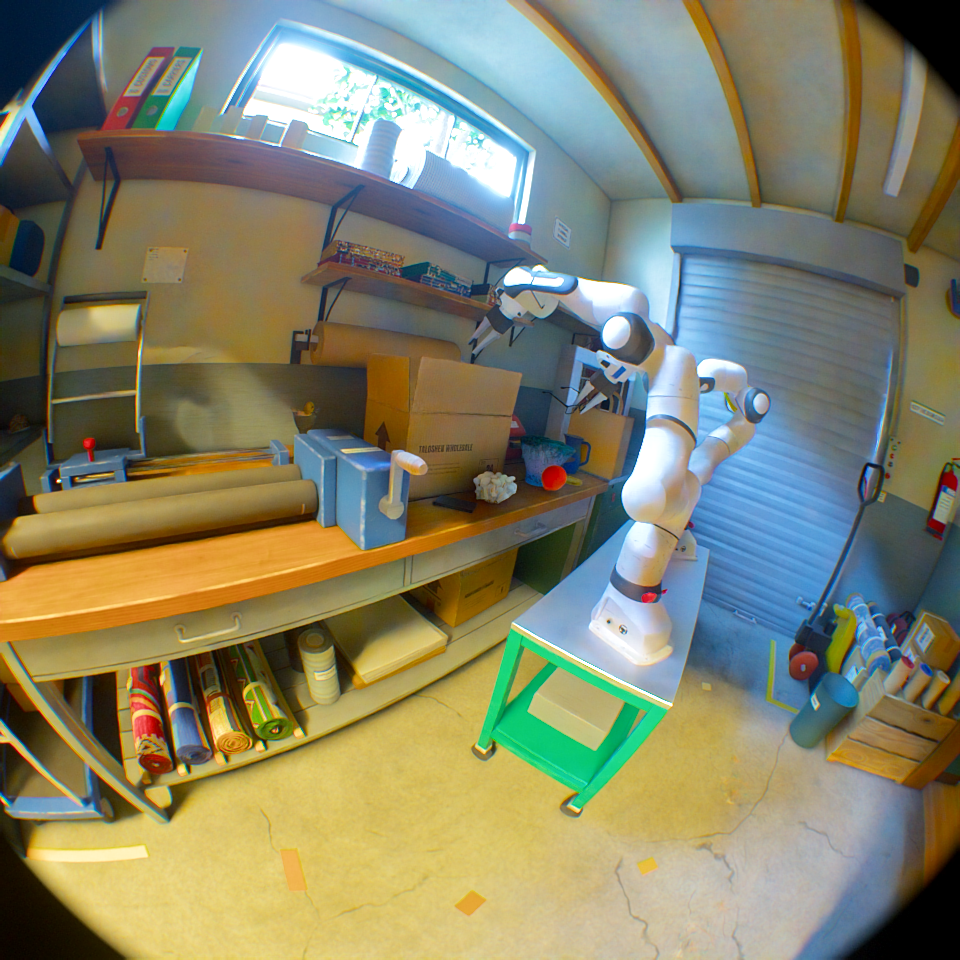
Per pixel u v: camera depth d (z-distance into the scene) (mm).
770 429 1637
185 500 451
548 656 663
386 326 1301
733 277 1648
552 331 2089
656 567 647
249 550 513
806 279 1299
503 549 1003
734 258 1607
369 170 806
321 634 822
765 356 1603
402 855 515
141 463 621
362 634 1076
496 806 715
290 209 843
